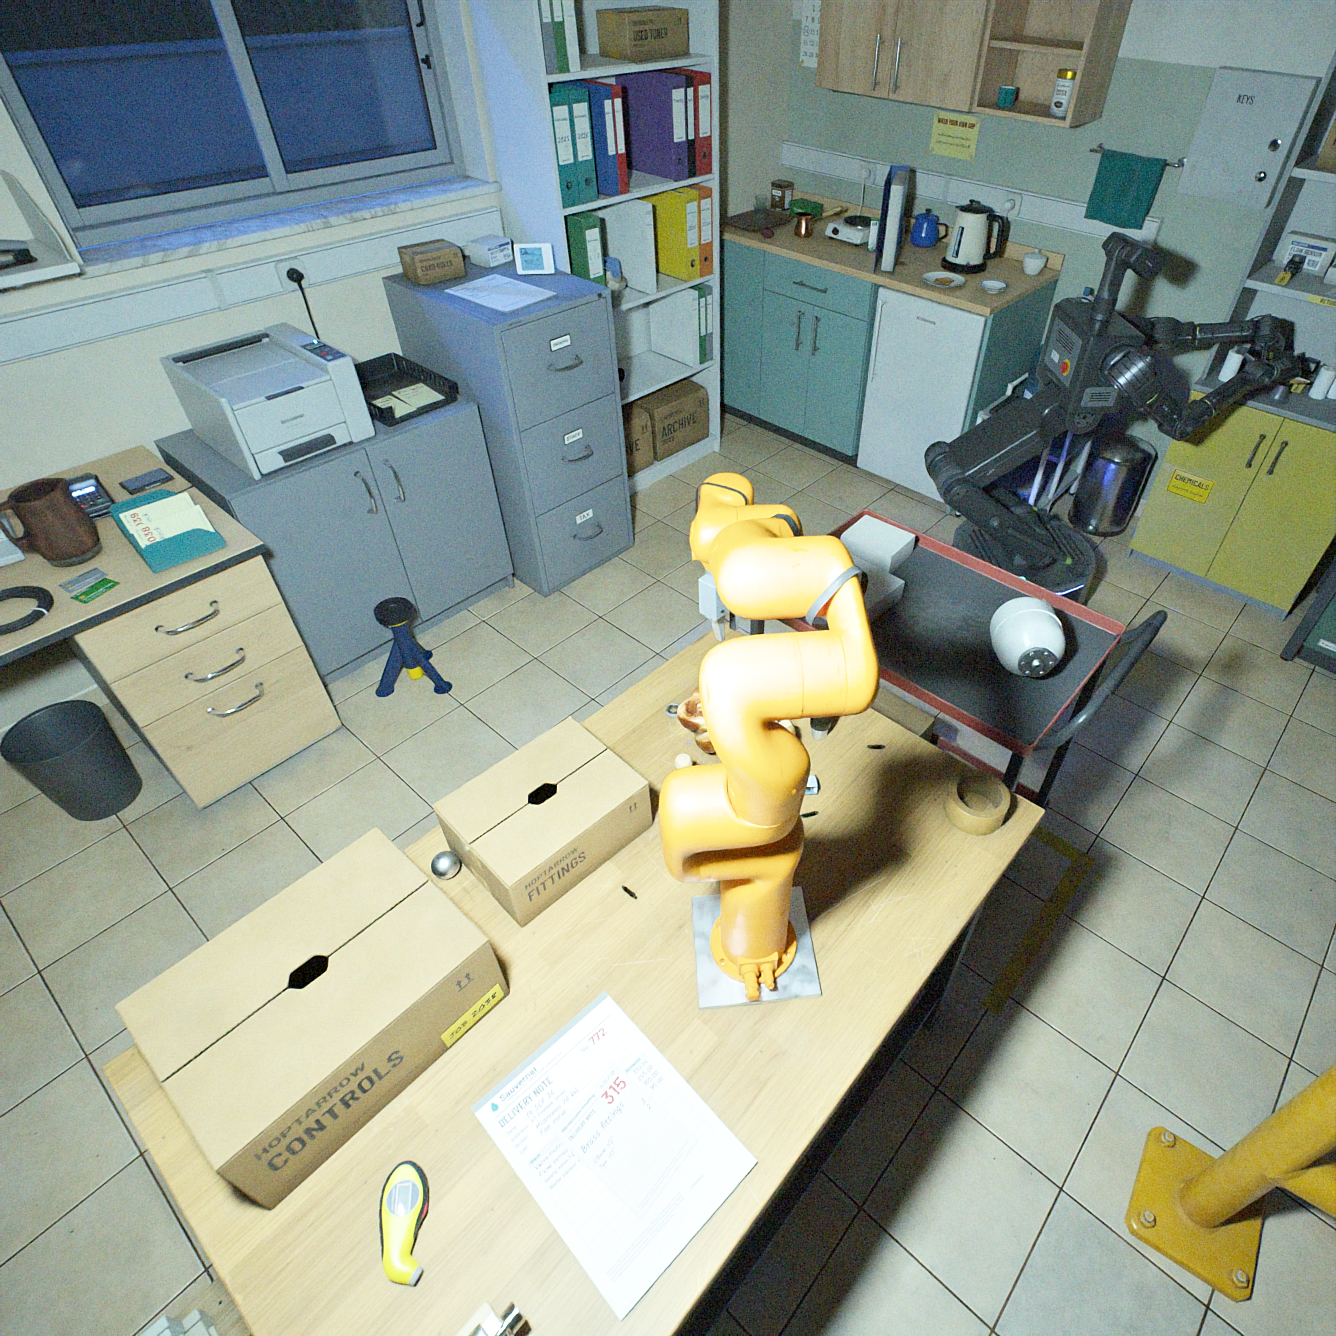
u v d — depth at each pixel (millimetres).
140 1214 1609
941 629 1764
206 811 2314
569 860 1207
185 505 1986
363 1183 959
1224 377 2860
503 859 1157
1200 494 3028
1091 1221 1650
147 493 2021
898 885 1276
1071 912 2162
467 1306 879
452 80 2662
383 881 1081
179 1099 879
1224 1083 1855
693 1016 1115
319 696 2390
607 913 1225
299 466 2280
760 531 879
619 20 2632
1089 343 2321
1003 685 1641
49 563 1923
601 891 1252
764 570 802
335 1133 962
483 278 2655
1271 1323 1539
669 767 1436
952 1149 1738
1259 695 2796
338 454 2336
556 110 2528
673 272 3305
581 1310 879
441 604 2848
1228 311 2725
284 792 2370
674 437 3668
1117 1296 1562
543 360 2565
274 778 2407
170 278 2220
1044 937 2106
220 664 2113
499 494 2881
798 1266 1580
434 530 2684
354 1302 878
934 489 3560
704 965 1160
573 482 2905
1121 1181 1704
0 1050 1825
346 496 2391
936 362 3240
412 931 1030
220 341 2307
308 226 2401
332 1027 940
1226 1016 1970
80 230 2149
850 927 1220
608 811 1223
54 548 1864
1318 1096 1259
